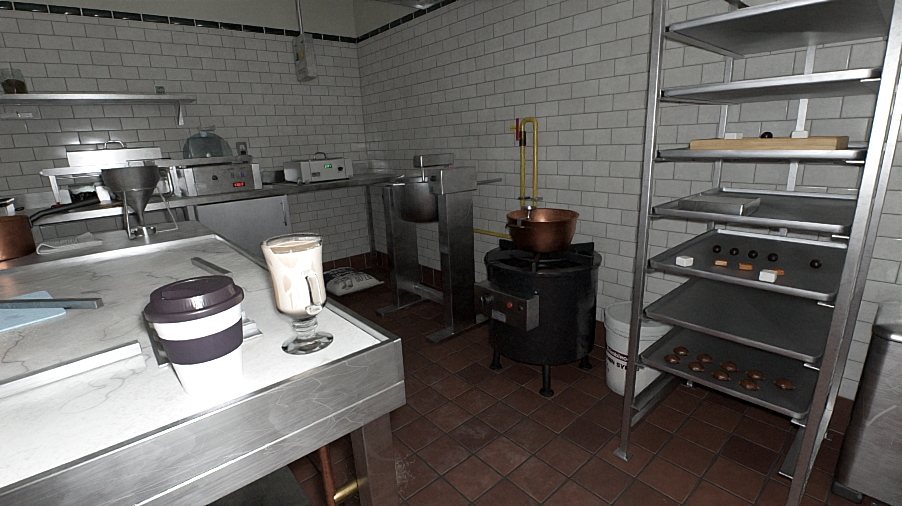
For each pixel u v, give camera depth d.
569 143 2.178
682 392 1.857
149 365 0.518
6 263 1.042
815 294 0.992
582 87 2.054
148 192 1.291
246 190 2.659
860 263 1.358
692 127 1.718
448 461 1.527
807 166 1.456
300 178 2.829
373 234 3.846
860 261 1.398
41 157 2.366
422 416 1.792
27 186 2.347
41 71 2.297
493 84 2.480
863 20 1.015
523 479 1.428
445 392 1.954
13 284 0.895
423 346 2.408
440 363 2.214
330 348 0.544
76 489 0.336
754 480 1.359
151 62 2.628
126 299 0.766
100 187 2.538
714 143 1.164
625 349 1.783
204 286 0.449
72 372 0.497
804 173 1.467
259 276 0.870
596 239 2.178
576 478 1.419
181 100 2.630
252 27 2.971
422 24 2.838
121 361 0.531
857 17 0.987
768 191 1.516
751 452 1.482
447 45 2.701
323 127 3.459
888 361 1.113
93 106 2.480
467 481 1.432
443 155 2.563
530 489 1.384
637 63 1.829
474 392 1.944
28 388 0.468
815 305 1.357
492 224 2.739
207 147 2.802
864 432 1.184
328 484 0.615
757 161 1.570
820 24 1.054
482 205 2.773
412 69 3.023
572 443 1.588
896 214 1.305
